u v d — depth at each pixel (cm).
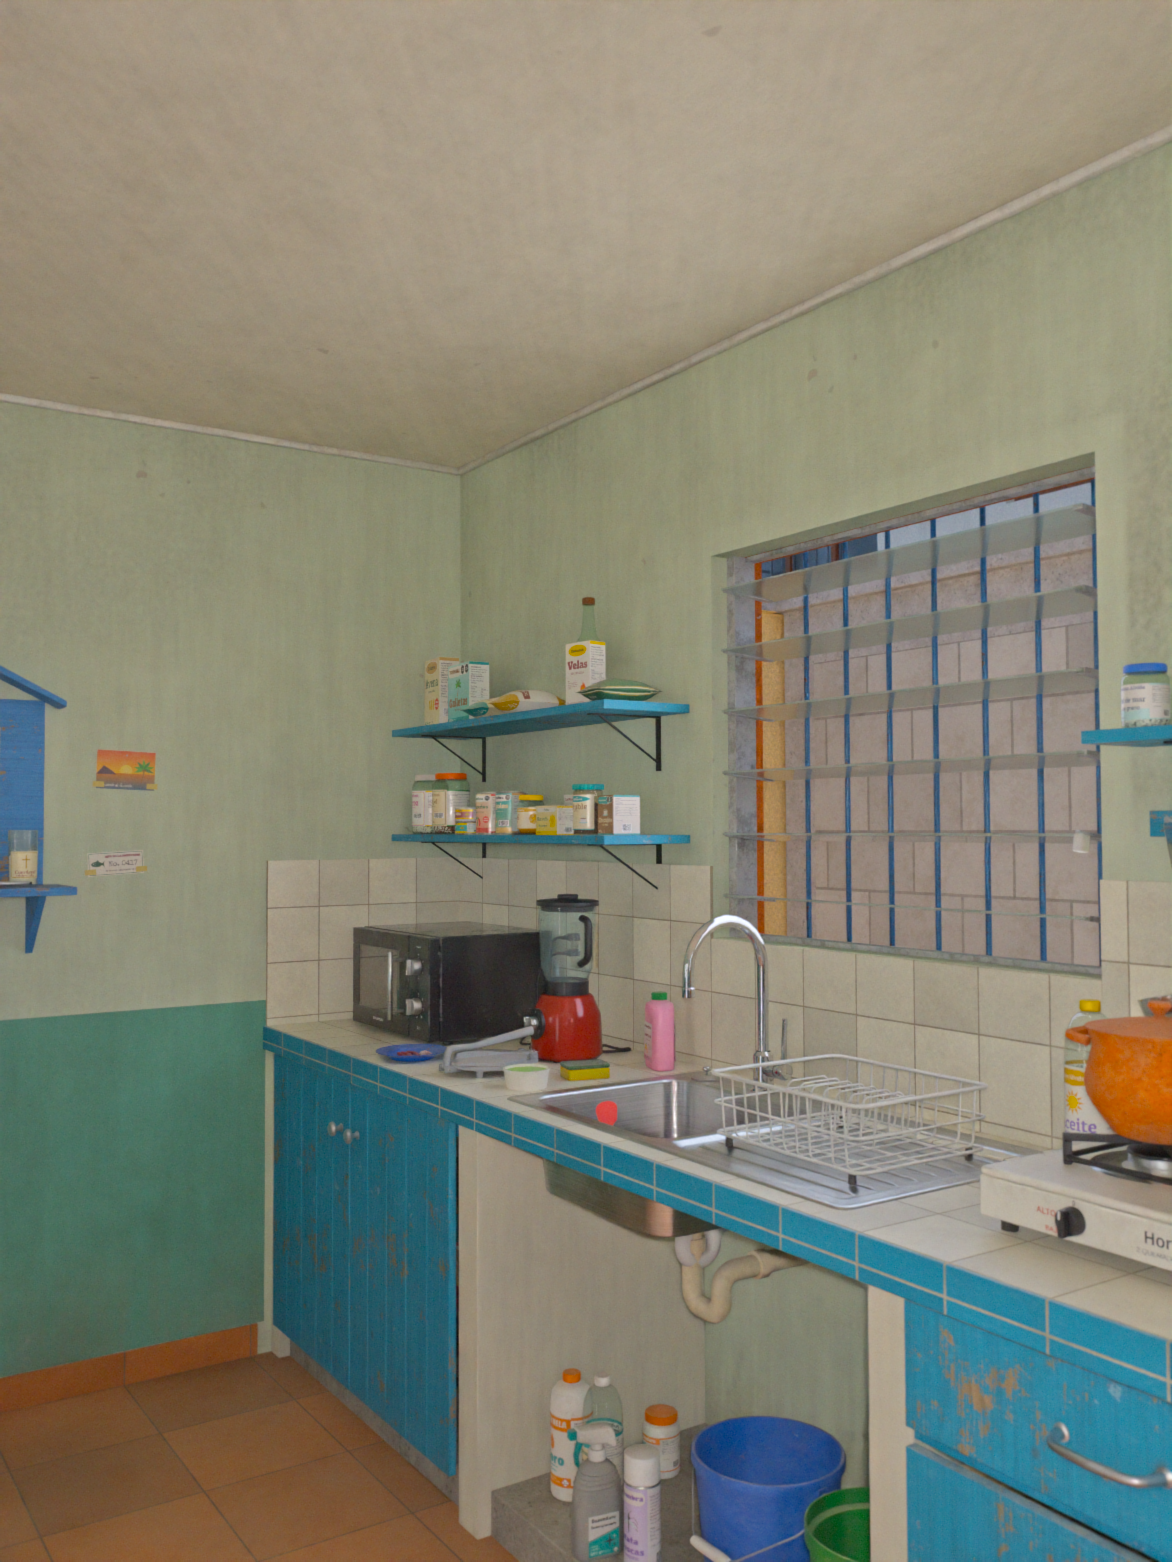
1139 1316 145.9
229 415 349.4
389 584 389.0
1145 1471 141.5
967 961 243.7
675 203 231.6
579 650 318.1
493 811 348.3
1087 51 186.6
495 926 361.7
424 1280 282.1
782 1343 277.1
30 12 176.8
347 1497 282.6
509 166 218.4
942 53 186.9
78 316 281.6
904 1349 170.0
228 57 187.2
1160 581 208.0
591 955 301.9
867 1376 256.9
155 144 211.0
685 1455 281.8
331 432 364.7
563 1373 266.4
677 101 199.0
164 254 251.3
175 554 354.7
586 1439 242.8
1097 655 236.5
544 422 356.4
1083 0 175.0
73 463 341.0
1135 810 210.9
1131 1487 142.8
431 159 216.0
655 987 314.8
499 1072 293.0
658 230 242.0
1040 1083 224.0
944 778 424.3
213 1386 339.1
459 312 280.2
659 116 203.2
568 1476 262.0
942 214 236.1
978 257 239.1
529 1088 272.6
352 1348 312.3
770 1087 213.7
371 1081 304.2
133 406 341.6
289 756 370.4
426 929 351.9
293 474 373.8
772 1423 242.0
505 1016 336.9
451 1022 328.4
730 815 301.2
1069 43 184.6
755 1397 283.9
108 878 342.4
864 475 261.8
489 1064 285.1
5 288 266.9
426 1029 326.1
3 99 197.8
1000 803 405.8
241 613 364.1
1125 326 214.0
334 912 375.3
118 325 286.7
